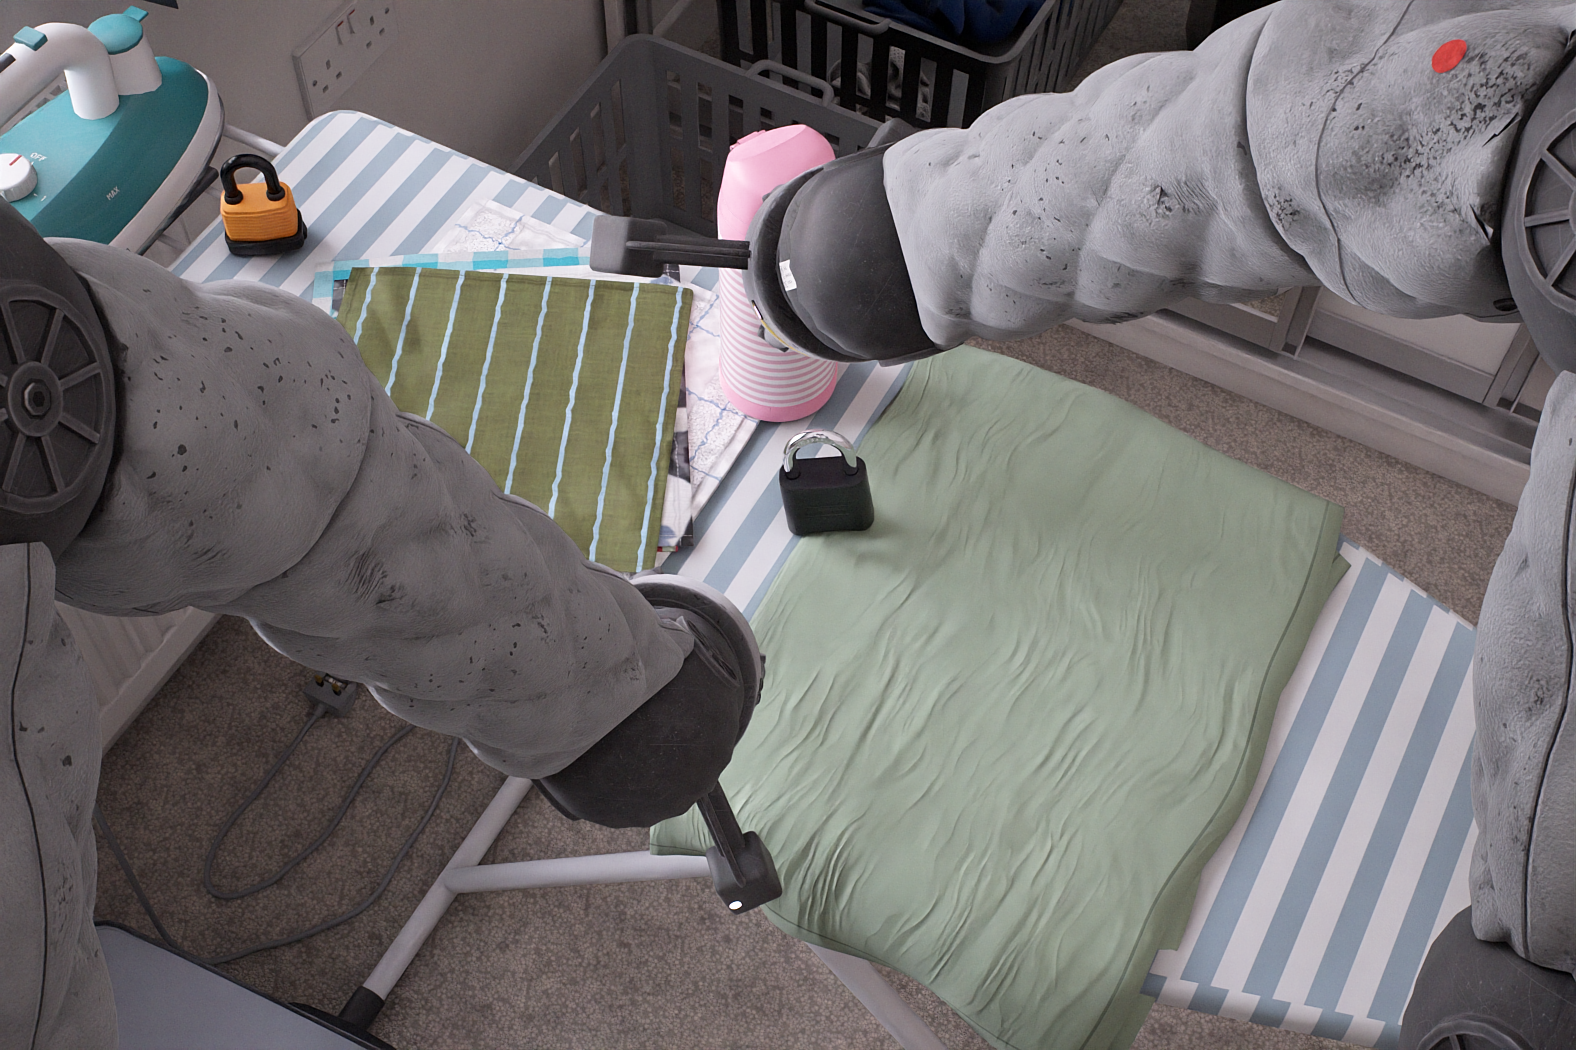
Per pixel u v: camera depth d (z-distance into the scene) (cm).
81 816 38.2
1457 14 43.8
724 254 79.8
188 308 42.8
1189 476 114.5
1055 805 102.7
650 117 234.0
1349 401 223.0
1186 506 113.7
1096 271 55.6
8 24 149.4
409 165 128.9
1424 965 45.1
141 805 198.7
